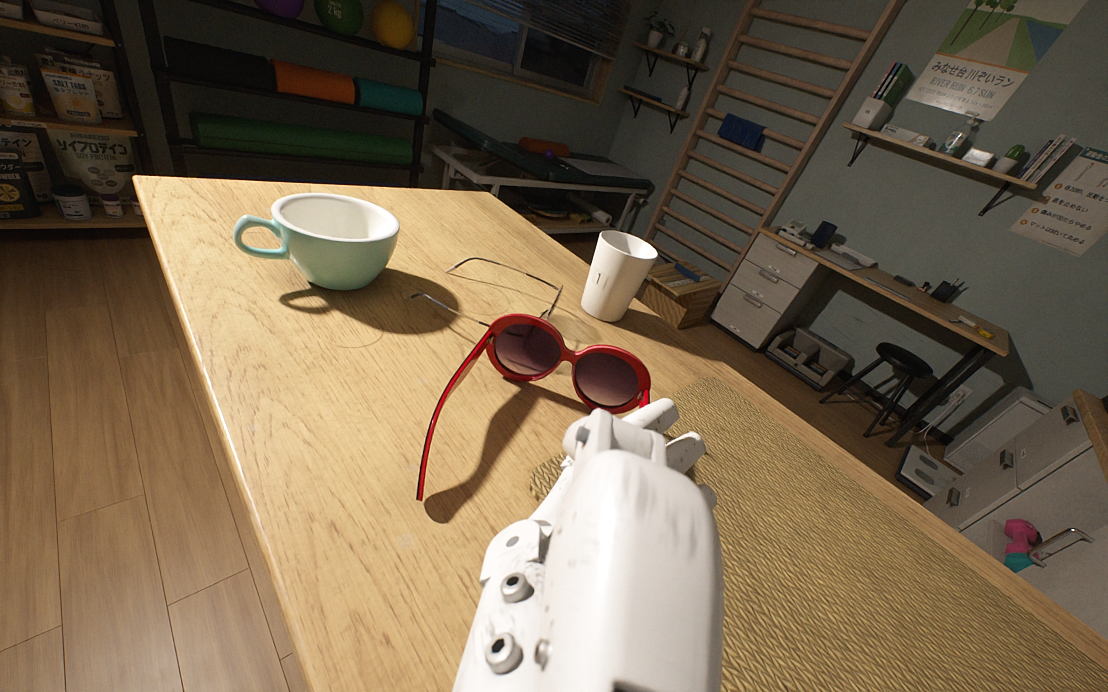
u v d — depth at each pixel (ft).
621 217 11.684
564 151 10.583
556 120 10.701
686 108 10.725
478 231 2.107
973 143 7.308
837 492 1.281
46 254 5.395
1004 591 1.175
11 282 4.884
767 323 8.756
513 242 2.127
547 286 1.846
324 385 1.049
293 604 0.677
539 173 8.633
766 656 0.819
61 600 2.885
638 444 0.258
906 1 7.525
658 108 11.258
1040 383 7.340
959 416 8.201
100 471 3.589
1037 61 6.632
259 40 6.326
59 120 5.016
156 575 3.144
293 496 0.812
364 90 6.788
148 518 3.419
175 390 4.402
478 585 0.782
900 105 7.867
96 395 4.109
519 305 1.644
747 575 0.952
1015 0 6.660
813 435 1.522
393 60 7.604
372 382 1.103
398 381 1.133
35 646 2.682
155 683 2.707
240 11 5.375
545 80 10.143
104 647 2.768
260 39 6.327
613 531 0.165
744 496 1.150
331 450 0.913
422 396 1.116
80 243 5.741
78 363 4.322
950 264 7.838
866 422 8.230
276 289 1.289
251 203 1.663
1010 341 7.493
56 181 5.860
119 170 5.919
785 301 8.417
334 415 0.987
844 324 9.252
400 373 1.159
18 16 4.402
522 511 0.931
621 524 0.167
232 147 6.141
